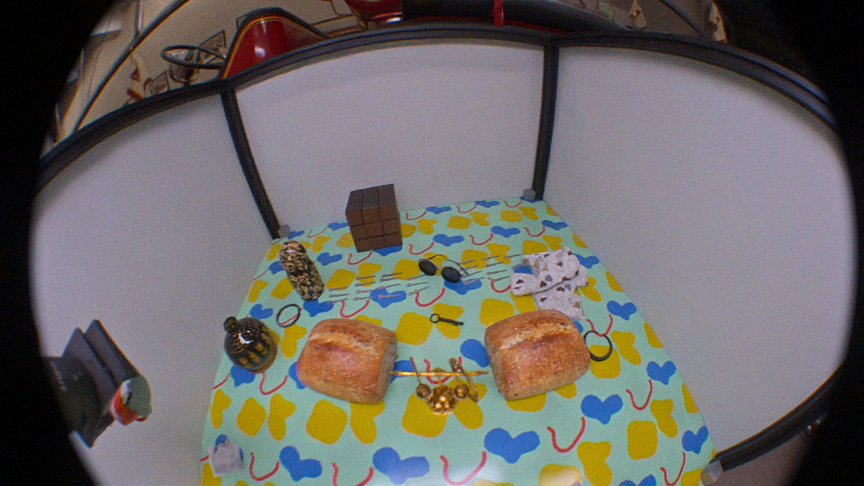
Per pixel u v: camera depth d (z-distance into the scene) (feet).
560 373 1.198
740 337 0.684
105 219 0.450
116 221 0.551
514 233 2.615
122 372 0.231
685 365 1.138
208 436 0.940
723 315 0.846
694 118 0.845
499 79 2.219
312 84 1.903
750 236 0.629
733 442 0.477
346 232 2.801
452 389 1.379
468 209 3.038
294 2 6.911
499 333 1.431
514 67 2.138
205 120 1.387
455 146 2.668
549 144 2.673
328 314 1.892
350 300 2.005
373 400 1.246
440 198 3.073
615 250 1.955
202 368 1.214
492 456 1.072
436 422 1.252
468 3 1.952
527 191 3.128
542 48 1.996
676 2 6.510
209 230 1.592
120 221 0.588
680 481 0.595
